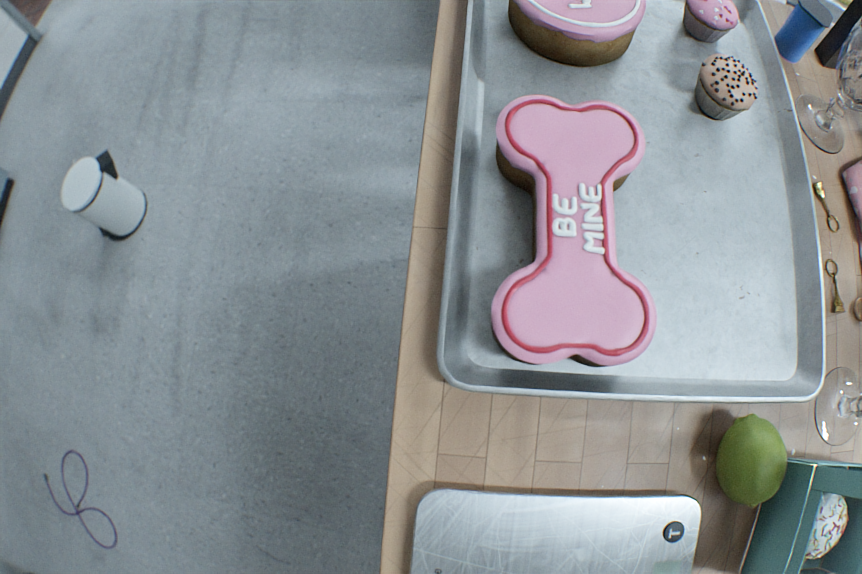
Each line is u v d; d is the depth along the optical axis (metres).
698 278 0.377
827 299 0.365
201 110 1.498
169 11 1.626
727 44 0.419
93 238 1.441
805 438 0.344
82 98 1.578
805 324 0.356
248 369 1.322
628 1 0.370
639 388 0.352
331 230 1.381
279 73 1.501
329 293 1.347
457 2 0.443
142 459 1.290
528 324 0.329
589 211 0.339
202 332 1.350
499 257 0.390
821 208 0.382
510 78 0.420
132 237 1.427
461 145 0.385
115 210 1.293
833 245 0.374
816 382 0.333
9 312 1.421
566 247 0.337
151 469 1.283
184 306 1.369
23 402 1.350
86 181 1.170
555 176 0.347
